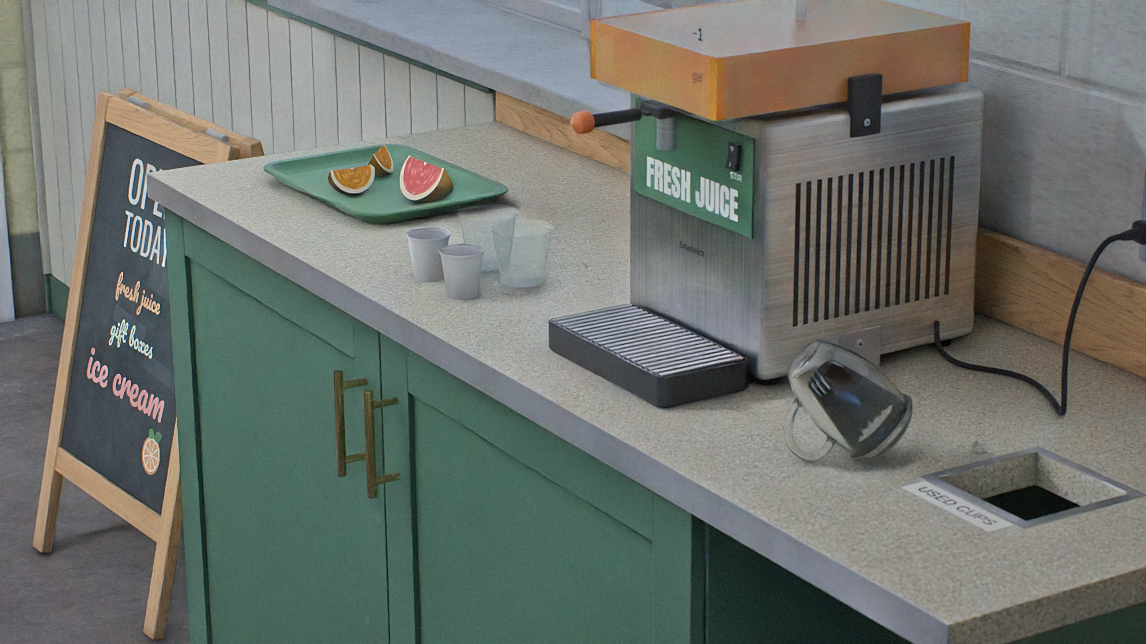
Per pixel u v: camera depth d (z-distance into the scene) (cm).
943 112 268.6
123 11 517.7
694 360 265.4
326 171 354.5
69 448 448.4
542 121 372.8
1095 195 273.9
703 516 241.6
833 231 264.9
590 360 272.0
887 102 265.2
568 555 273.1
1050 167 279.4
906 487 240.0
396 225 329.6
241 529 356.7
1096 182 273.4
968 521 232.0
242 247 330.5
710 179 266.7
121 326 433.6
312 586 337.5
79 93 549.9
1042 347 279.8
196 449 364.9
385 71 417.2
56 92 562.7
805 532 229.7
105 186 440.2
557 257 314.9
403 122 414.7
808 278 264.7
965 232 274.9
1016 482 248.3
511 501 282.6
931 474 243.0
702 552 249.9
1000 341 281.9
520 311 293.8
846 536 228.7
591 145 361.6
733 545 251.6
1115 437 252.6
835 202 263.9
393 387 302.7
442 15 399.0
